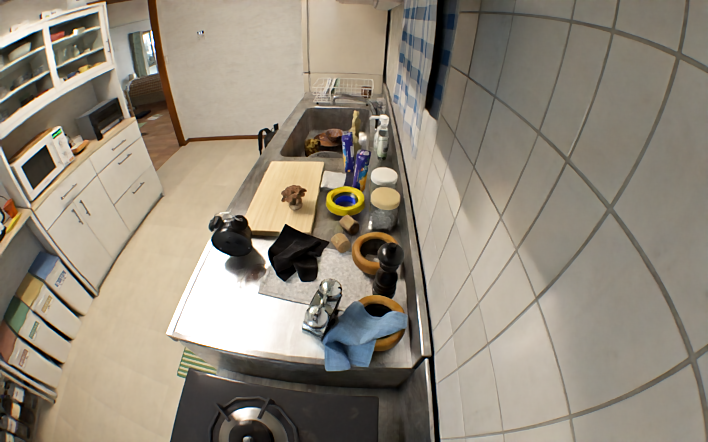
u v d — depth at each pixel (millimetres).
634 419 58
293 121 1437
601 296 114
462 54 356
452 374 338
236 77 2620
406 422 499
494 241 272
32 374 518
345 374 542
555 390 133
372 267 639
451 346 362
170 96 2589
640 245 89
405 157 920
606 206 118
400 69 426
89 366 931
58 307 923
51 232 914
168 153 2948
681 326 52
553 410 127
